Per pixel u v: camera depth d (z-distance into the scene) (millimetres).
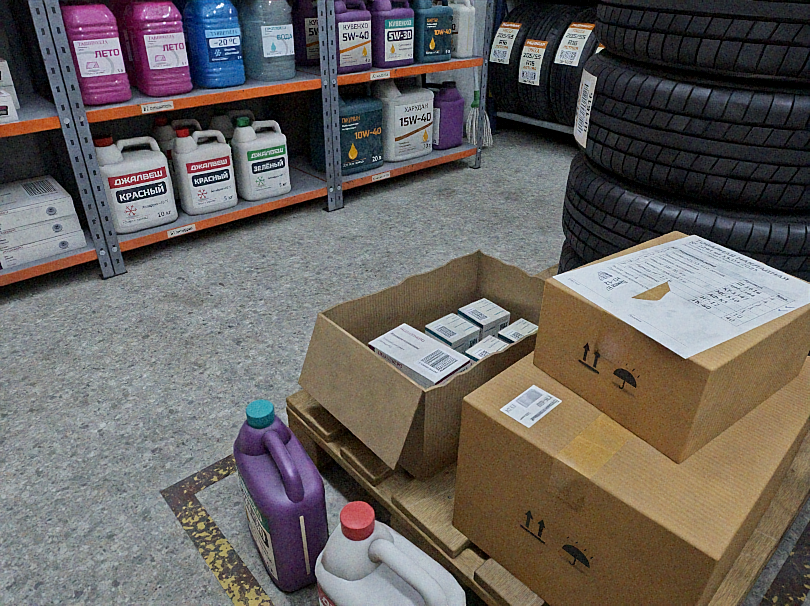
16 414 1316
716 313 691
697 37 873
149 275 1907
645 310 695
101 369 1467
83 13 1588
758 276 775
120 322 1658
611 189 1097
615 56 1090
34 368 1466
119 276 1899
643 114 982
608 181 1117
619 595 679
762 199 929
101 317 1680
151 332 1616
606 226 1112
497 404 758
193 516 1081
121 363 1490
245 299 1778
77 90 1615
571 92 2879
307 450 1162
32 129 1581
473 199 2545
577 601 740
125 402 1359
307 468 902
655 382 661
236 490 1138
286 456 866
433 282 1248
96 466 1185
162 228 1968
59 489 1130
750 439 704
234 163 2171
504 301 1298
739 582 817
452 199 2541
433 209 2437
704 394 613
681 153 954
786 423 729
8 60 1842
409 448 968
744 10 814
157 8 1709
